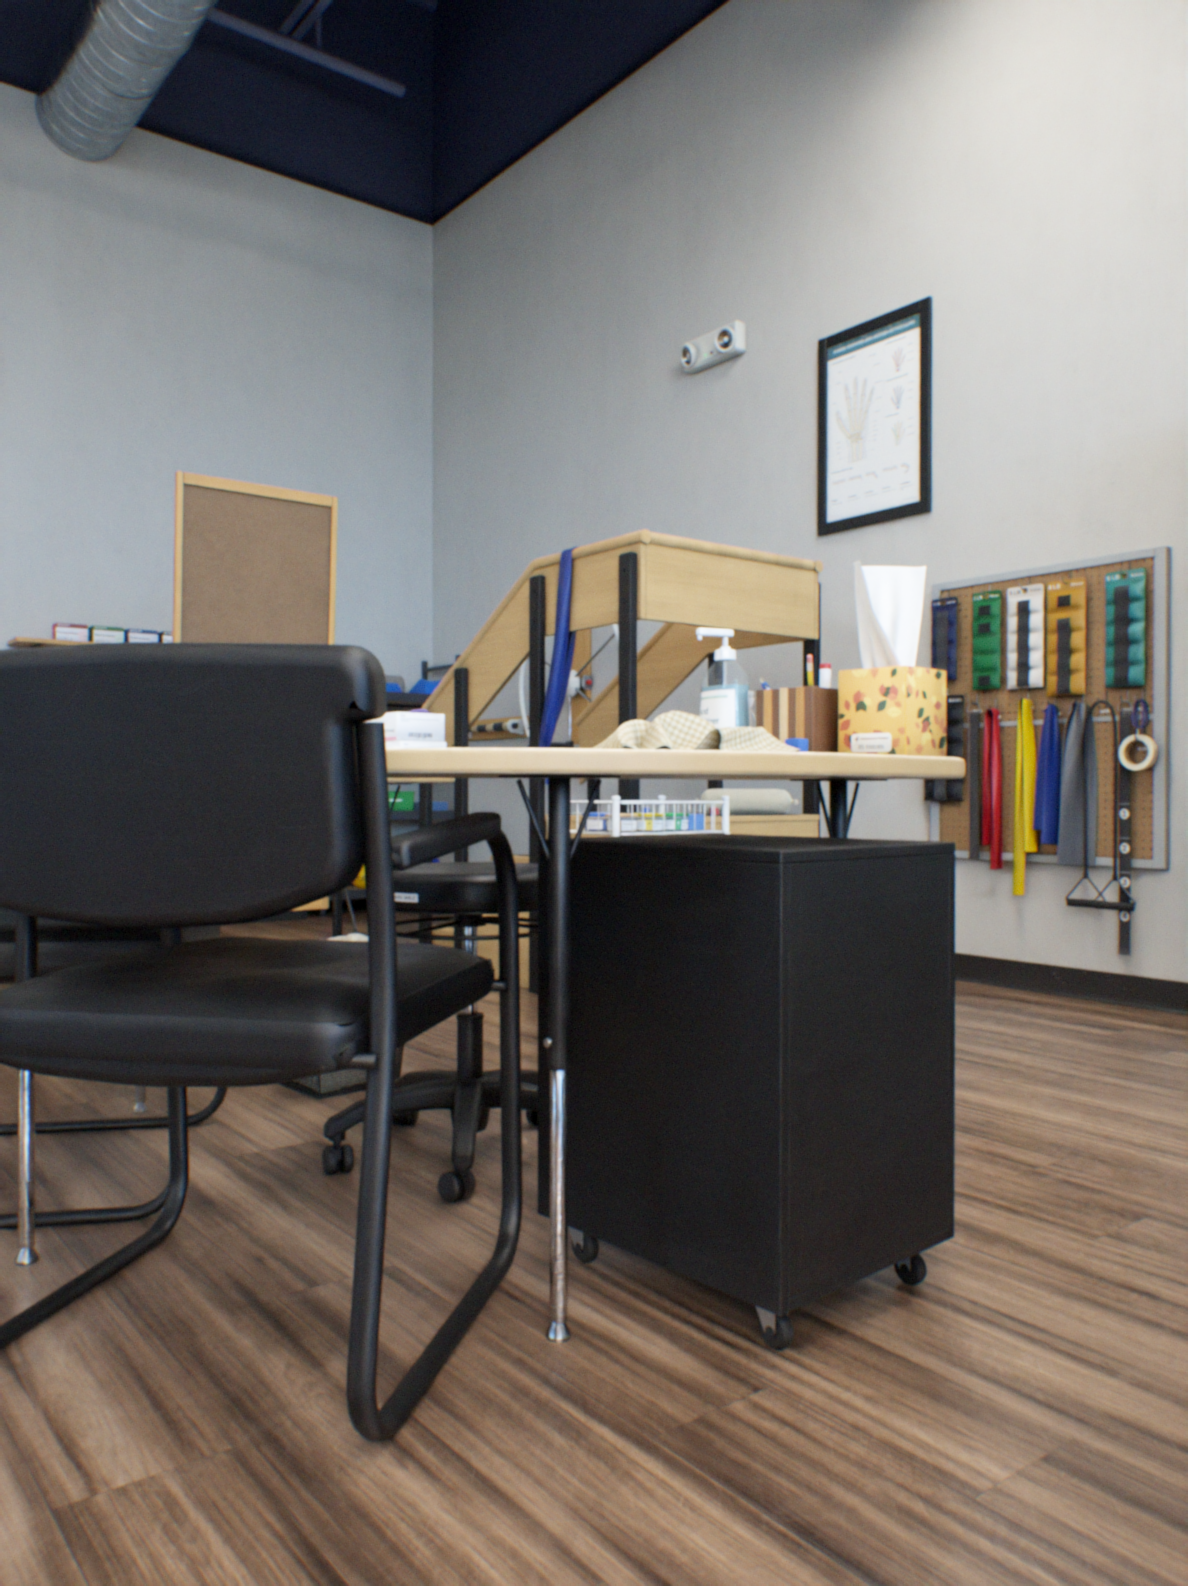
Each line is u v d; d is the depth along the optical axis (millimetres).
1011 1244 1802
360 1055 1241
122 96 5560
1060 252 4006
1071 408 3976
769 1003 1414
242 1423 1289
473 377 7004
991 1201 1991
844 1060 1484
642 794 5771
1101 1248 1787
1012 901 4158
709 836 1838
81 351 6130
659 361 5662
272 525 4318
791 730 1762
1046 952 4054
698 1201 1502
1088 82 3925
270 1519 1119
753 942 1432
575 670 6164
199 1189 2045
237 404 6634
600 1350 1458
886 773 1594
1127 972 3826
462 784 4401
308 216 6885
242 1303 1590
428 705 4645
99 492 6188
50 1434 1266
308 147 6882
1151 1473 1197
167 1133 2379
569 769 1381
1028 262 4102
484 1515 1126
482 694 4342
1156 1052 3134
